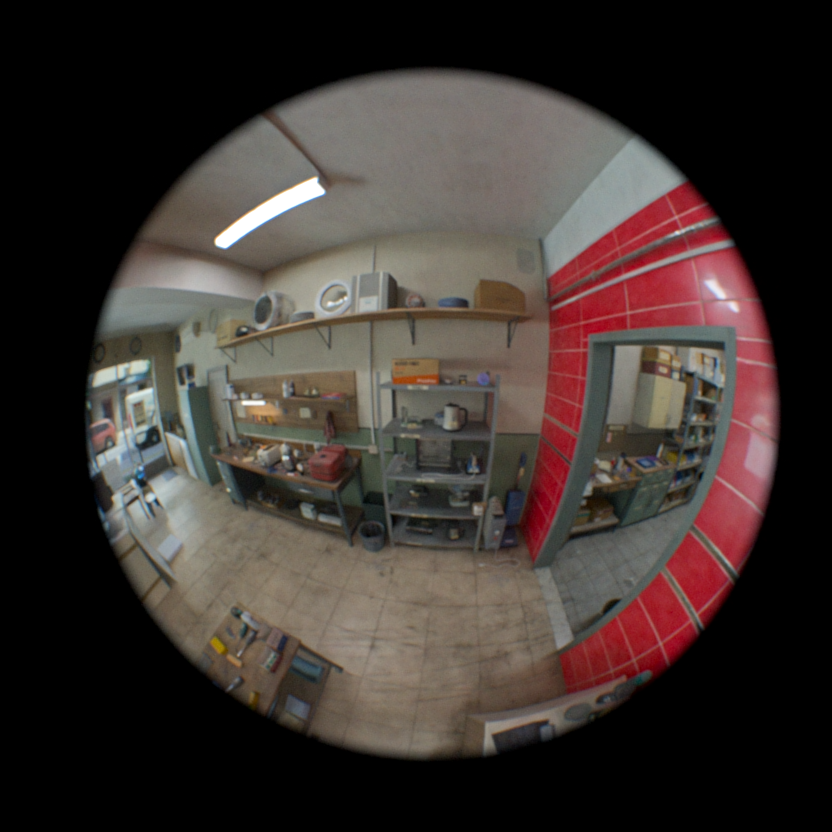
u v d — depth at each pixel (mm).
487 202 1079
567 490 1365
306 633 838
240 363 2131
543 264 1540
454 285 1750
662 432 1844
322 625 966
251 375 2157
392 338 1924
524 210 1088
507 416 2015
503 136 370
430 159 643
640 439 1913
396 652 855
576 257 1058
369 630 1025
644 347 1600
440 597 1411
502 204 1072
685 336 369
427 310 1510
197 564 884
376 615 1182
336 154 476
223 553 1249
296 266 1770
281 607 992
